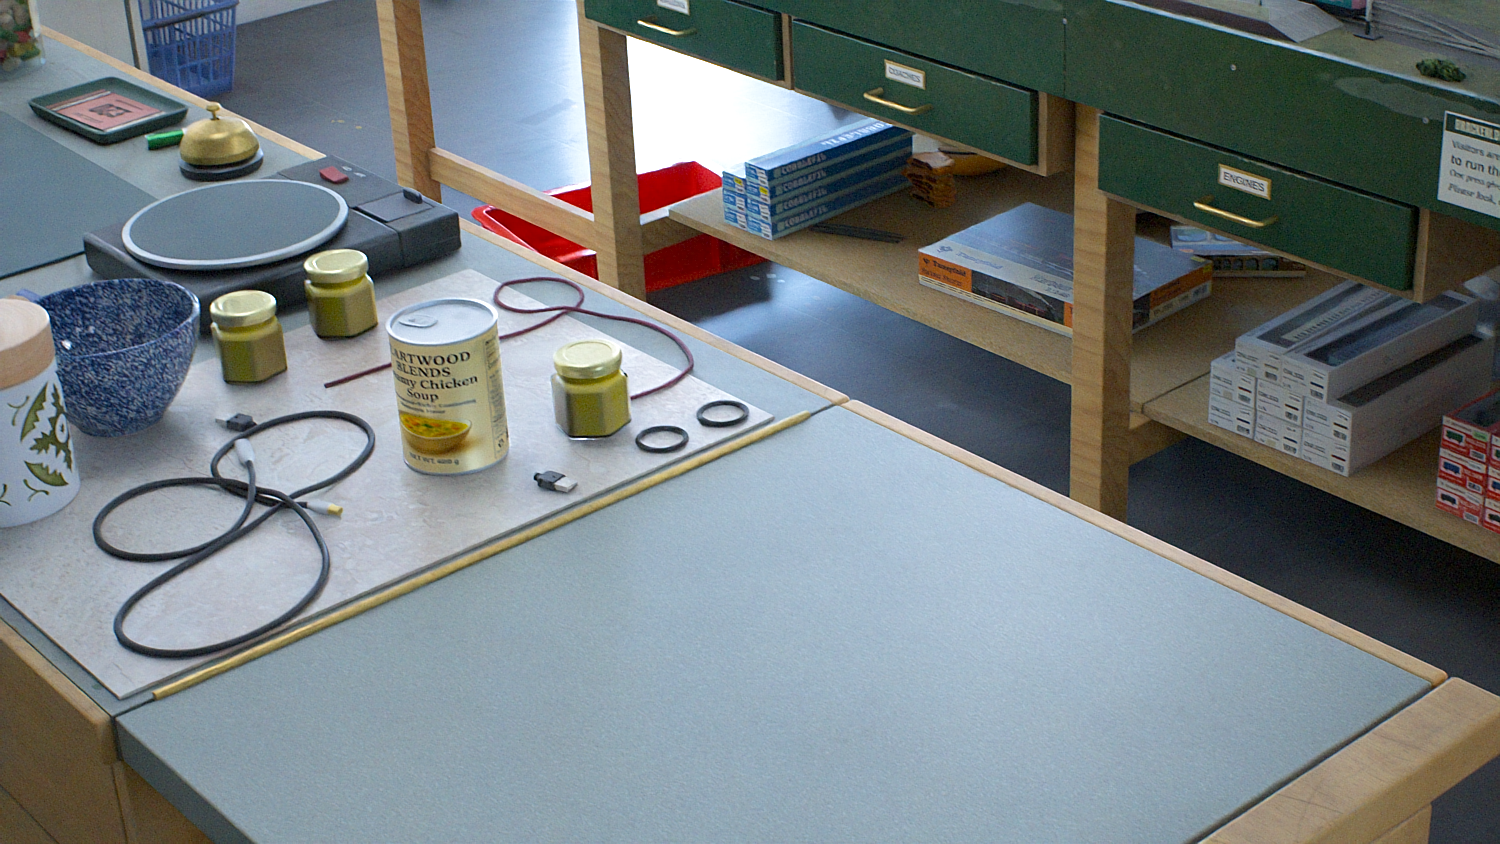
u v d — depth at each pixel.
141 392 1.807
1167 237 3.950
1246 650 1.506
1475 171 2.621
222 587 1.634
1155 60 2.937
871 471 1.745
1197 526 3.484
